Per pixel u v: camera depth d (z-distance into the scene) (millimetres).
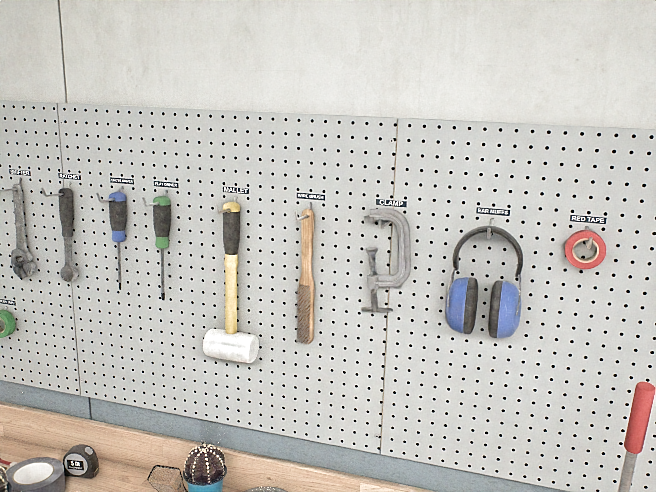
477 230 1071
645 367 1093
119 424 1505
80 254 1392
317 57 1160
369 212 1175
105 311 1409
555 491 1221
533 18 1039
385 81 1134
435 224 1143
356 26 1126
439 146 1109
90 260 1388
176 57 1242
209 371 1364
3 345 1523
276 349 1302
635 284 1066
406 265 1155
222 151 1234
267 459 1382
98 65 1297
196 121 1235
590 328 1105
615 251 1064
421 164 1125
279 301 1274
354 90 1154
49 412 1548
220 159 1239
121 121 1284
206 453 1294
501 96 1082
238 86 1218
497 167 1088
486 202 1107
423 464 1291
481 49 1074
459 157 1103
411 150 1125
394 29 1108
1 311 1472
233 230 1230
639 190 1031
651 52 1001
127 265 1362
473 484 1268
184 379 1388
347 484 1332
